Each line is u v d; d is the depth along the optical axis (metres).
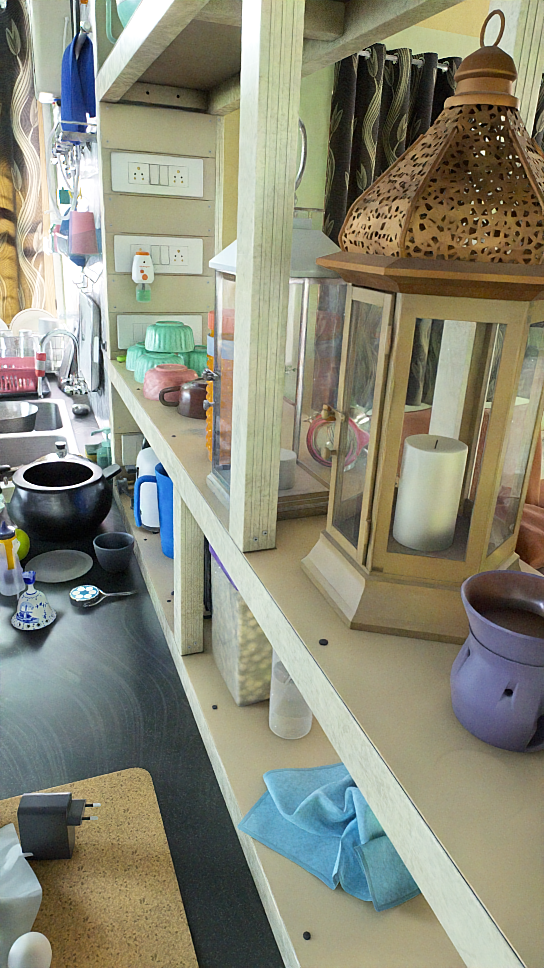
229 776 0.853
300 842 0.764
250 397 0.639
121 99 1.461
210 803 0.870
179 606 1.059
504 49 0.622
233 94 1.357
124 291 1.599
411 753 0.440
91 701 1.044
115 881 0.756
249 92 0.561
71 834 0.778
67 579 1.390
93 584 1.381
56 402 2.733
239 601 0.911
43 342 2.126
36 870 0.764
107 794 0.871
